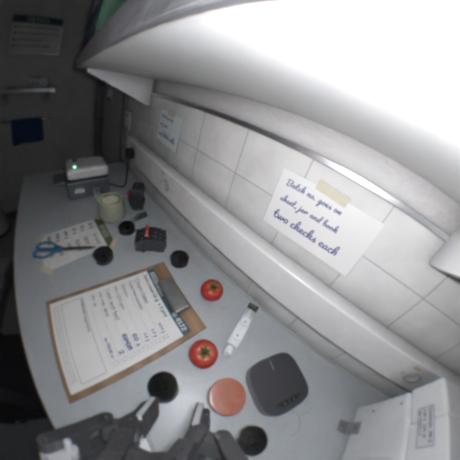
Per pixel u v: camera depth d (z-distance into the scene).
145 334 0.281
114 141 1.045
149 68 0.204
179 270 0.453
